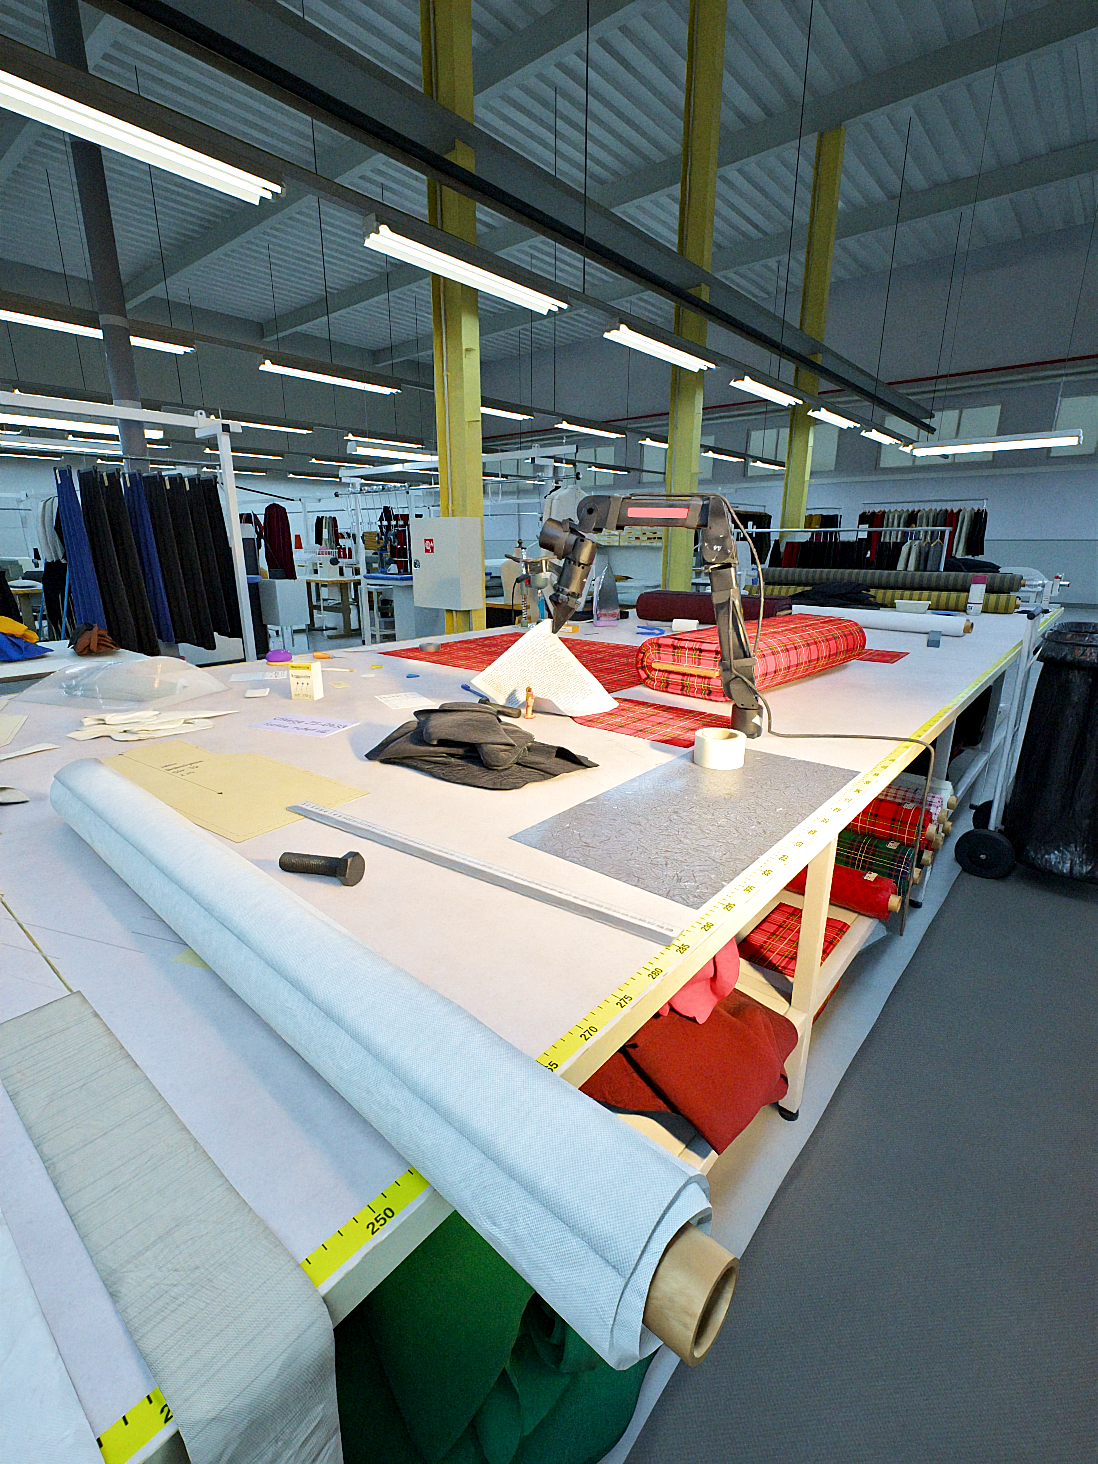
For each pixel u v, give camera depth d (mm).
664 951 635
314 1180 409
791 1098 1510
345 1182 407
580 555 1327
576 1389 818
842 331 14475
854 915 1808
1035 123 8910
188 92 8382
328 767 1150
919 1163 1418
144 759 1187
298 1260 363
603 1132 334
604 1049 535
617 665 2073
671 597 3133
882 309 13919
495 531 22248
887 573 4091
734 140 9111
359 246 12638
